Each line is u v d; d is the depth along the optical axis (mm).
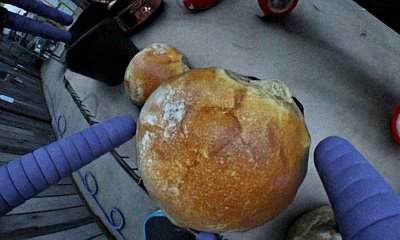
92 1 310
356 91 112
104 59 194
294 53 155
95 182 1248
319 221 69
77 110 1766
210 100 54
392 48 89
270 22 180
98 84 296
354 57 118
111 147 70
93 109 278
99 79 228
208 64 198
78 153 52
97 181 1260
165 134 56
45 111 2253
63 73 2554
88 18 206
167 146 54
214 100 52
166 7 286
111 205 1119
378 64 100
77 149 52
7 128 1137
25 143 1251
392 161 72
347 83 119
